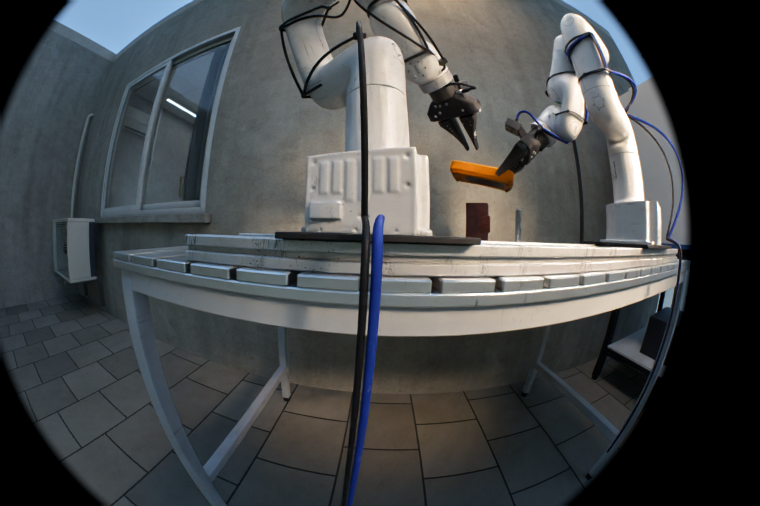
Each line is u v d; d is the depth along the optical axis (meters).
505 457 0.425
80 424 0.299
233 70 1.106
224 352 1.144
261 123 1.073
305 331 1.054
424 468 0.495
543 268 0.170
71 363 0.593
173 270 0.219
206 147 1.180
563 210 0.812
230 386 0.964
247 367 1.121
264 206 1.075
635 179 0.156
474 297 0.172
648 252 0.123
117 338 1.077
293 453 0.596
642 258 0.132
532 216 0.854
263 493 0.391
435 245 0.189
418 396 0.943
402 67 0.239
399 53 0.233
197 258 0.226
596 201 0.752
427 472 0.473
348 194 0.200
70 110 1.157
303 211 1.042
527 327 0.171
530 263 0.176
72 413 0.315
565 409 0.505
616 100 0.130
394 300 0.183
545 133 0.363
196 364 1.093
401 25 0.262
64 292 1.343
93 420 0.370
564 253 0.164
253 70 1.081
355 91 0.239
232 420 0.723
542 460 0.319
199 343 1.178
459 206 0.924
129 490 0.186
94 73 1.290
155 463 0.359
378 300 0.128
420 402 0.894
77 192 1.533
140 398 0.655
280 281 0.198
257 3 1.083
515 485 0.278
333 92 0.301
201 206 1.145
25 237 0.829
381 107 0.227
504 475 0.344
